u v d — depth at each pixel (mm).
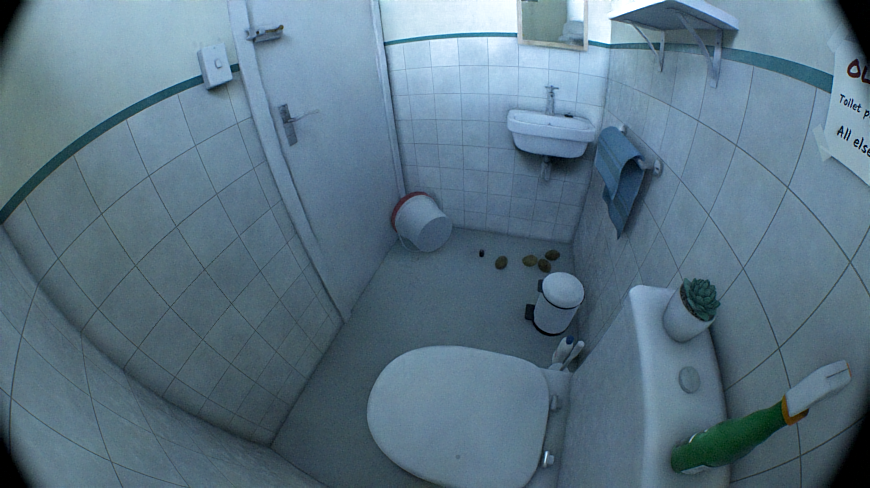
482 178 1545
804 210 89
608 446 269
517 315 1250
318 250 1029
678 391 215
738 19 117
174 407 400
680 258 416
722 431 100
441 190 1700
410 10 1031
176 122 408
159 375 395
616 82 822
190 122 447
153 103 331
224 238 621
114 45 172
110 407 147
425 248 1587
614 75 834
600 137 806
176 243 472
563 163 1302
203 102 464
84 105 161
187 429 352
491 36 1014
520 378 589
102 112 212
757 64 121
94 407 107
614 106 879
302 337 997
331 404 957
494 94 1206
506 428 493
